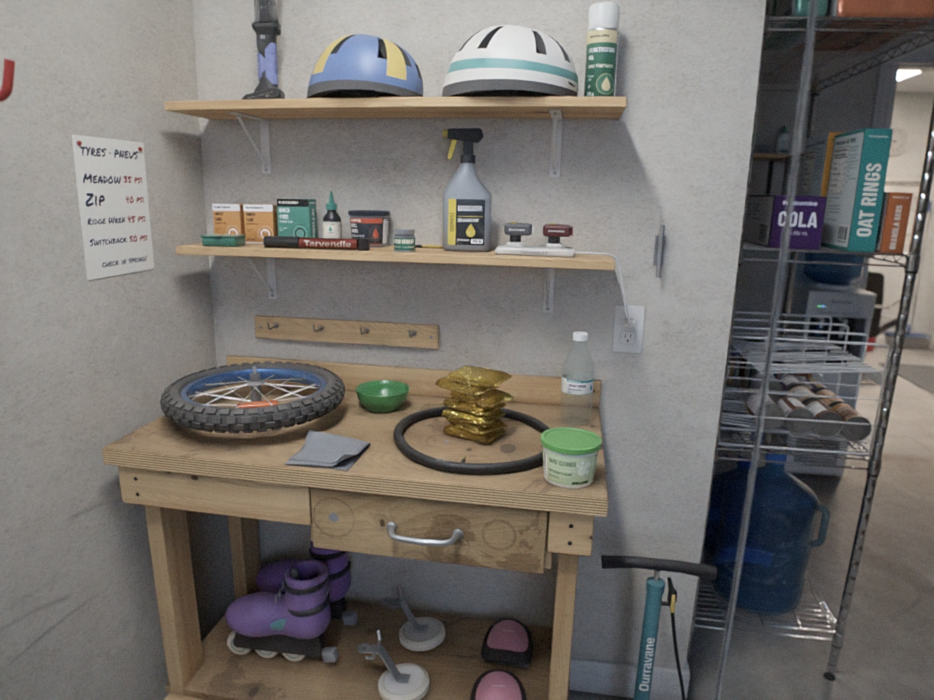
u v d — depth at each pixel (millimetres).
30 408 1114
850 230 1555
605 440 1585
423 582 1776
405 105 1280
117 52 1267
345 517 1197
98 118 1231
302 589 1428
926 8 1409
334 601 1636
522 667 1533
